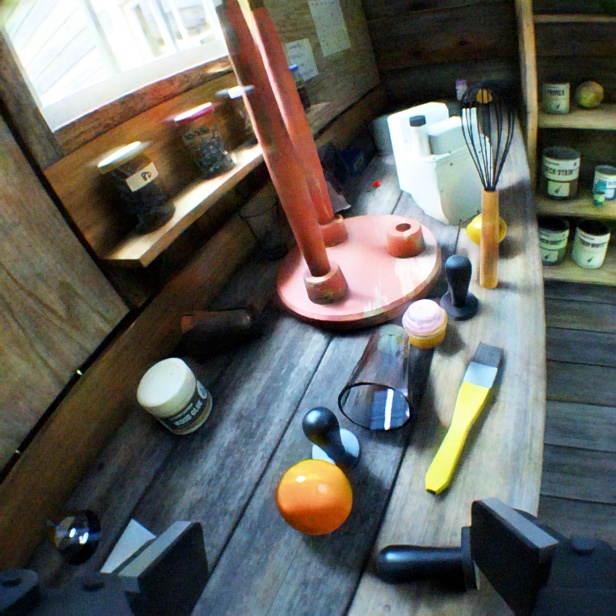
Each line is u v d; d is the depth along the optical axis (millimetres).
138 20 1729
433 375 435
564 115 1085
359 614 259
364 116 1310
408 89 1489
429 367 449
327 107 830
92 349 477
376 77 1423
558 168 1228
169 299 600
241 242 759
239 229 749
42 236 392
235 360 557
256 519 357
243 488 390
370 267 579
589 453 985
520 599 58
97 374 479
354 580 285
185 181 609
